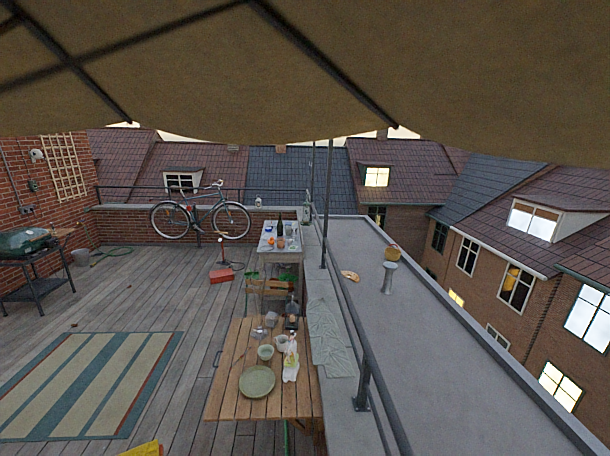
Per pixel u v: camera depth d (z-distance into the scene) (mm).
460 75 318
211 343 2743
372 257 4846
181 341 2758
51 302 3326
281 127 767
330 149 2328
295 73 549
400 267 4495
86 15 435
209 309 3275
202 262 4476
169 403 2121
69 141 4262
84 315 3109
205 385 2281
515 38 235
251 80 565
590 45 212
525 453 1847
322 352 1659
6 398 2120
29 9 447
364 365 1230
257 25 431
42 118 756
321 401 1385
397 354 2670
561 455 1841
